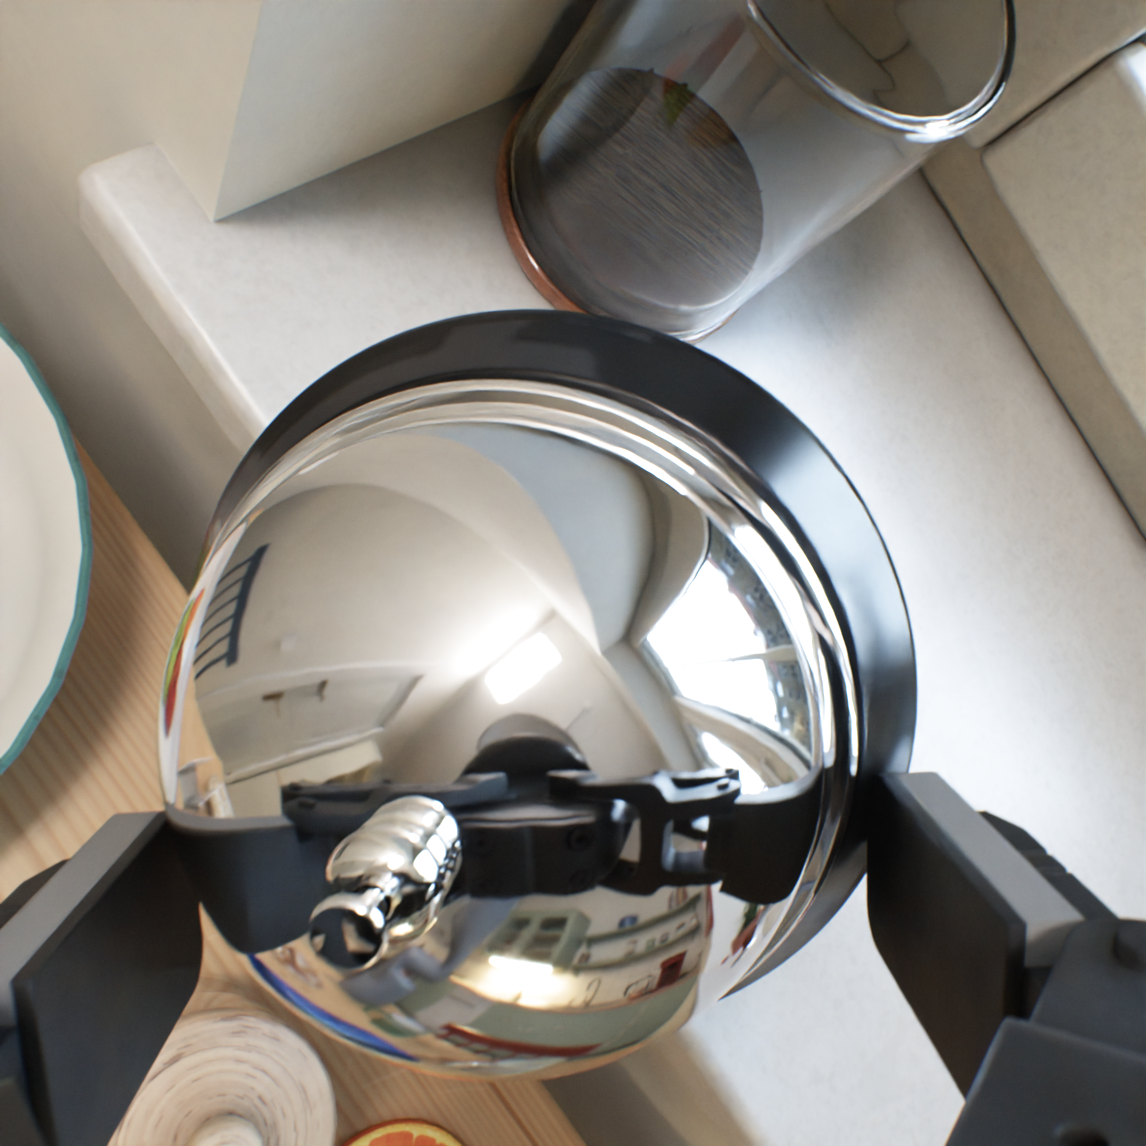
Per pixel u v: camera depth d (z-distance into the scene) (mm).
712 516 103
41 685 338
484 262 331
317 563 94
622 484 98
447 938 91
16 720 336
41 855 385
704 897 94
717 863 93
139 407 463
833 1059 331
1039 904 89
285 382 295
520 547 91
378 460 99
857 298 400
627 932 92
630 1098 505
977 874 95
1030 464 425
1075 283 383
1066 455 436
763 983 325
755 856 96
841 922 342
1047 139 362
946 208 429
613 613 90
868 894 125
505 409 110
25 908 95
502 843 88
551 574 90
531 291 336
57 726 395
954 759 377
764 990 325
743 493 108
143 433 483
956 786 375
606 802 89
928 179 428
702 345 363
